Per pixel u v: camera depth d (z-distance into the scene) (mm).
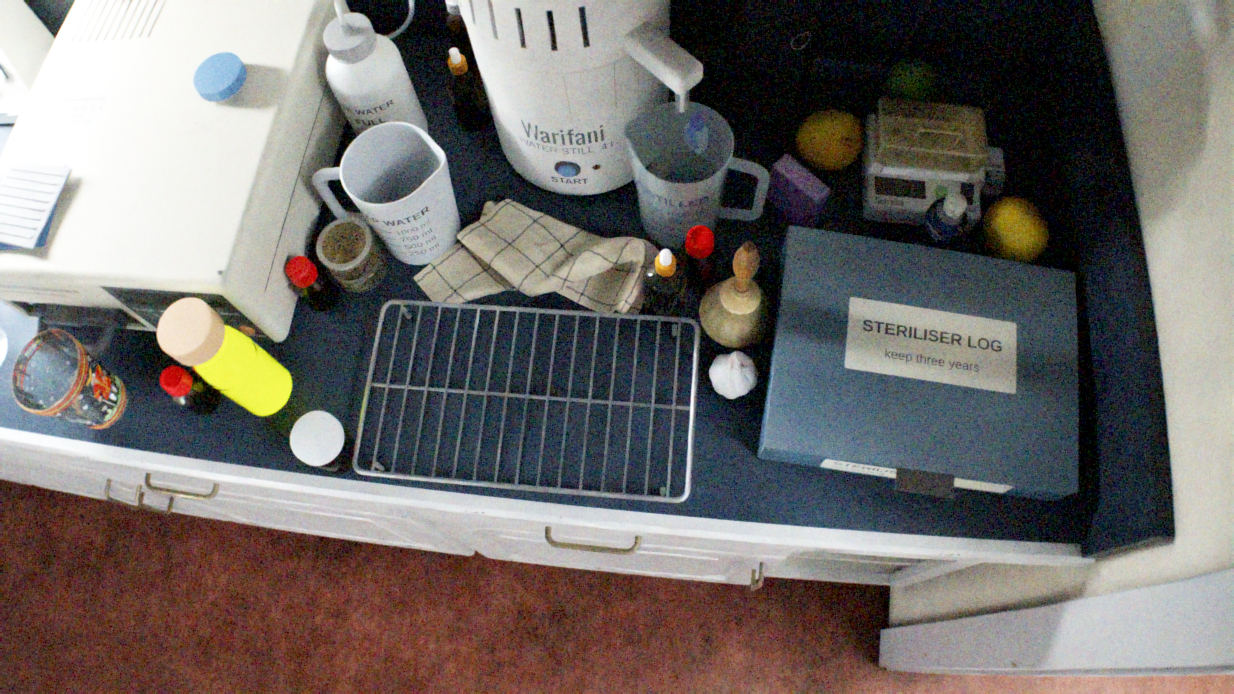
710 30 1029
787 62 871
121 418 929
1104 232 824
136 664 1646
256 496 1158
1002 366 837
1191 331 676
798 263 890
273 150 854
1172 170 717
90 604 1696
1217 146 638
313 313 962
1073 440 805
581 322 940
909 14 950
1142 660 666
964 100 1021
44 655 1656
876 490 856
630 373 916
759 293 882
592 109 832
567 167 921
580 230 969
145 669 1642
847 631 1609
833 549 852
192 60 902
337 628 1662
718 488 866
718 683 1589
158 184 842
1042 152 989
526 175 986
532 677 1611
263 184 841
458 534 1258
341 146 1043
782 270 910
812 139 946
